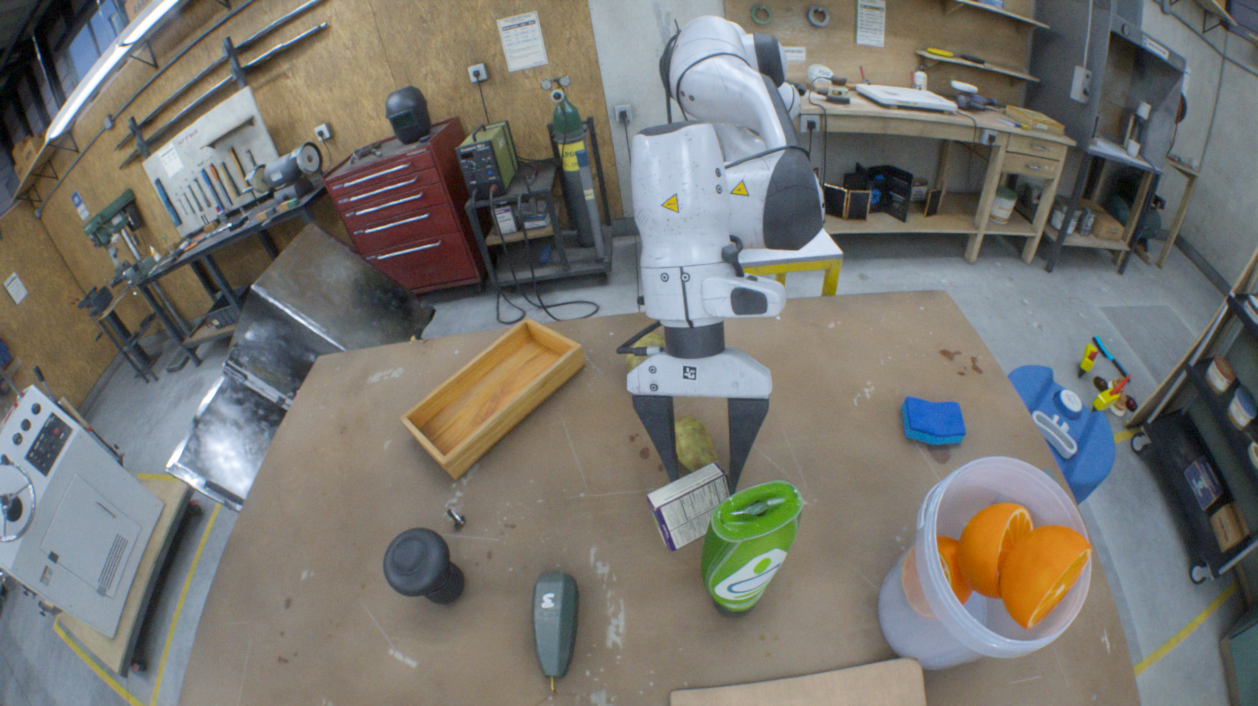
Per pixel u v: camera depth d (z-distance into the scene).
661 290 0.388
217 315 2.458
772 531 0.326
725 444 0.666
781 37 1.810
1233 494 0.624
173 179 2.009
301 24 1.650
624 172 2.453
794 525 0.344
